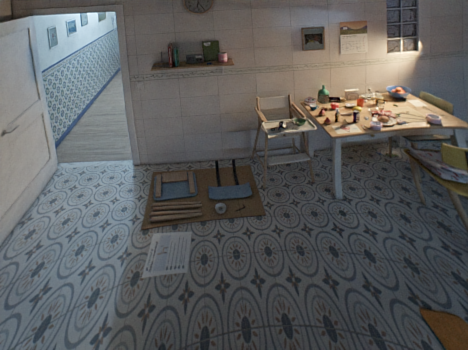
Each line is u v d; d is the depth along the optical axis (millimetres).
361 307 2046
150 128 3217
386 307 2069
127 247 2281
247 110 3266
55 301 2167
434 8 3310
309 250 2204
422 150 2607
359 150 3273
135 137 3205
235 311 1988
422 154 2502
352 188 2691
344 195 2613
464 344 2060
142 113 3200
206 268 2122
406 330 2032
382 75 3330
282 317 1978
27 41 2906
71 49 4494
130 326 2007
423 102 2980
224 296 2026
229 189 2728
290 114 3133
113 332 2010
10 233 2587
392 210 2515
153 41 3148
